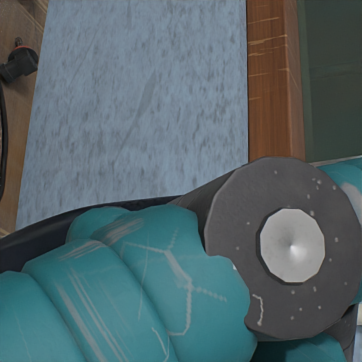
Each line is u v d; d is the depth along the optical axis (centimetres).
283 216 6.0
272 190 6.1
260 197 6.0
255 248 5.9
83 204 68.2
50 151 72.4
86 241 5.8
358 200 6.6
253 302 5.8
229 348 5.7
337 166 7.0
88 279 5.4
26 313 5.1
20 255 31.3
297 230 6.0
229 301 5.6
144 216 6.1
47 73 77.1
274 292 5.9
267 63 69.5
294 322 5.9
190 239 5.8
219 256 5.7
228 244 5.8
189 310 5.5
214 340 5.6
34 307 5.2
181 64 70.5
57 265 5.5
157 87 70.5
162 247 5.7
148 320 5.3
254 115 67.7
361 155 68.0
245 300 5.7
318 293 6.0
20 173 70.5
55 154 72.0
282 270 5.9
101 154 69.8
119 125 70.4
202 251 5.7
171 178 65.7
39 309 5.2
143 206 29.8
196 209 6.1
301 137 70.3
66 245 6.0
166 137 67.7
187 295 5.5
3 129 67.9
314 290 6.0
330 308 6.1
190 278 5.6
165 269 5.6
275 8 71.9
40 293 5.3
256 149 66.2
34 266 5.6
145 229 5.8
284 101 67.1
